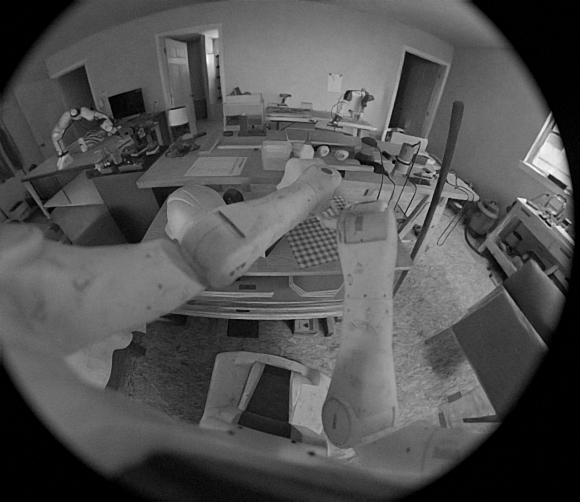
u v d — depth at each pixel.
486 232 1.835
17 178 1.670
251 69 2.360
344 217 0.314
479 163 1.885
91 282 0.117
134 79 2.243
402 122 3.486
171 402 0.787
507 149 1.394
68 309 0.095
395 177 0.931
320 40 2.027
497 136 1.502
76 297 0.102
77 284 0.105
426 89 2.547
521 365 0.374
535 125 0.956
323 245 0.653
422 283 1.393
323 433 0.703
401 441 0.111
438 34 1.552
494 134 1.542
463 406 0.644
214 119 5.033
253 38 2.026
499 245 1.380
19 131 1.542
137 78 2.242
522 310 0.638
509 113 1.242
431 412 0.681
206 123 4.792
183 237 0.258
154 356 0.975
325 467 0.066
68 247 0.121
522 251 1.277
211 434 0.087
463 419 0.583
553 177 0.851
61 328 0.089
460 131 2.133
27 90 1.397
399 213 1.575
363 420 0.165
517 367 0.389
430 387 0.797
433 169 1.098
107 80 2.145
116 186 1.069
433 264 1.535
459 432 0.083
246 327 1.179
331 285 0.783
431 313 1.185
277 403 0.404
